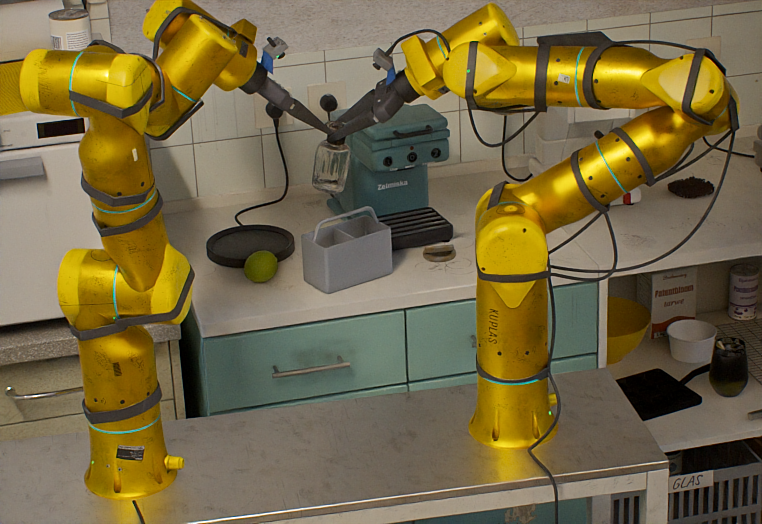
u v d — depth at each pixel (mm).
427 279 3571
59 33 3401
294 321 3473
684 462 4399
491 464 3115
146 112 2732
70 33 3398
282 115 3928
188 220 3904
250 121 3922
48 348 3393
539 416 3167
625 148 3031
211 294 3548
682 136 3036
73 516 3015
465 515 3750
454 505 3061
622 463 3099
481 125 4065
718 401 3974
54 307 3382
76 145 3272
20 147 3245
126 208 2791
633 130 3035
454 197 3962
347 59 3922
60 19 3388
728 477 3954
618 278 4291
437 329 3560
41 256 3336
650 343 4246
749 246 3668
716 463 4216
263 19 3847
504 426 3158
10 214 3290
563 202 3065
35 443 3248
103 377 2984
